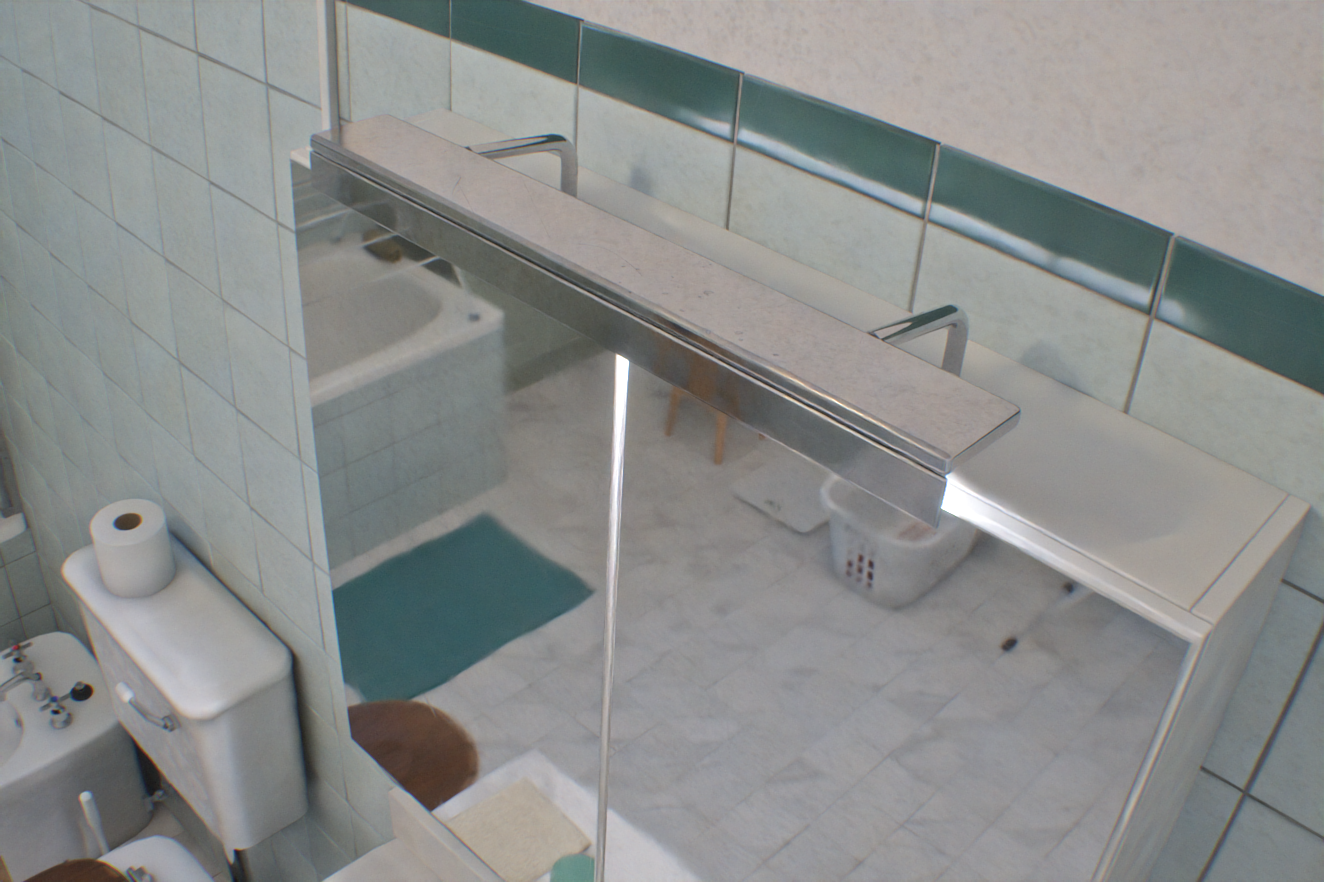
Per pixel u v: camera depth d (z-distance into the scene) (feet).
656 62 2.887
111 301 5.883
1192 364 2.238
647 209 2.991
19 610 8.988
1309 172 1.979
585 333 2.318
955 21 2.349
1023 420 2.326
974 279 2.510
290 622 5.663
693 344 2.147
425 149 2.692
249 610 5.935
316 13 3.778
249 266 4.679
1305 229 2.020
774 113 2.707
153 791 9.037
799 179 2.728
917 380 2.016
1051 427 2.312
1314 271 2.035
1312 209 1.998
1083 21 2.167
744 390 2.087
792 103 2.663
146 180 5.102
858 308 2.646
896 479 1.928
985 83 2.356
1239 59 1.993
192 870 6.943
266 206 4.422
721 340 2.088
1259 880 2.508
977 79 2.365
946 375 2.035
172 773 6.159
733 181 2.861
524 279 2.385
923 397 1.974
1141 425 2.339
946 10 2.353
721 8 2.731
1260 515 2.119
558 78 3.143
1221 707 2.355
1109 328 2.335
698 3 2.770
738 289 2.233
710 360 2.117
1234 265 2.112
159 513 5.931
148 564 5.833
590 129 3.121
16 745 8.064
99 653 6.282
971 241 2.489
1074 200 2.290
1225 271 2.127
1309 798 2.357
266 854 7.469
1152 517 2.097
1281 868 2.457
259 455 5.224
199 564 6.150
